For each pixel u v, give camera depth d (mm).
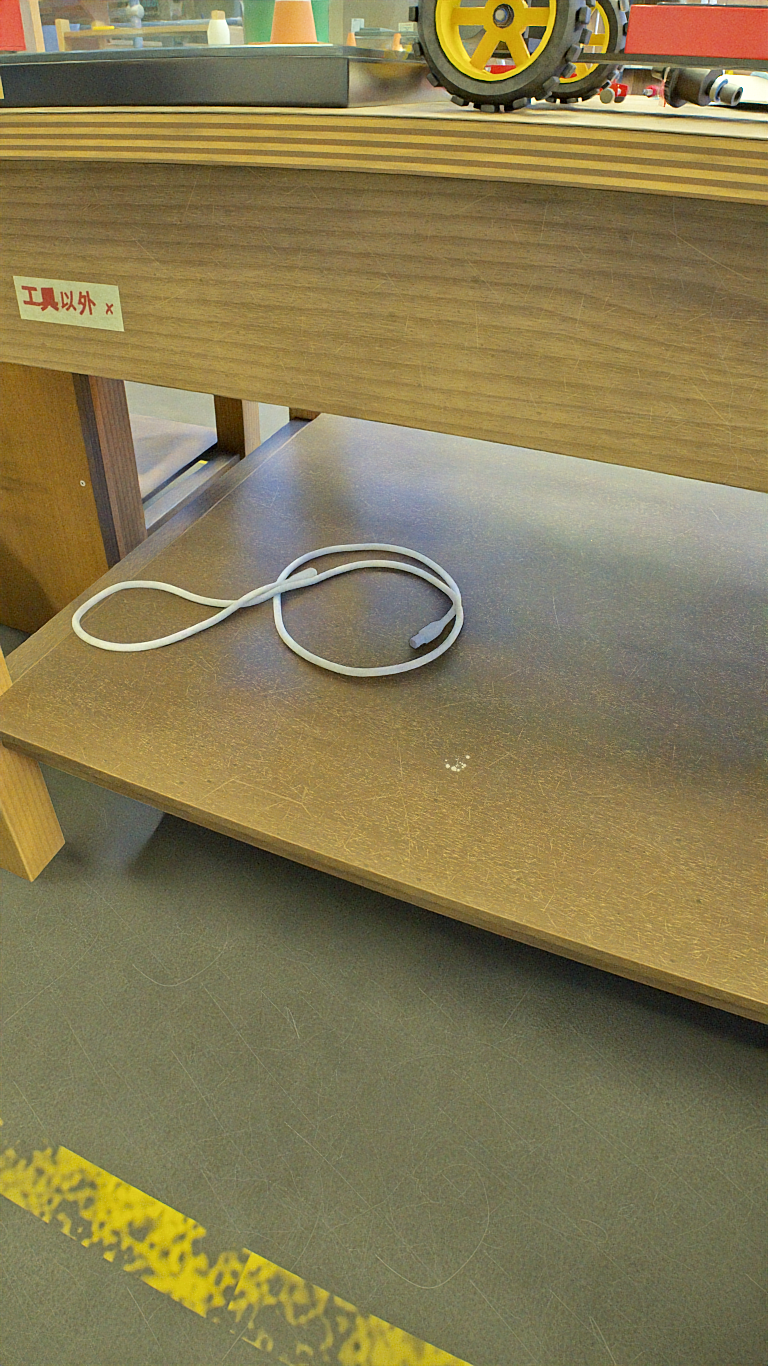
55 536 1044
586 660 768
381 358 353
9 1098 640
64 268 395
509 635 801
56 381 898
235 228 347
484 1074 666
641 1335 510
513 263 309
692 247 280
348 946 770
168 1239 558
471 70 299
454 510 1020
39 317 417
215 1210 576
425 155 276
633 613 834
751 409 302
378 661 765
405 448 1180
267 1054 679
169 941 771
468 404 349
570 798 622
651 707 712
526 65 291
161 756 656
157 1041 686
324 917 797
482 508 1026
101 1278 536
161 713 700
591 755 662
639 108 445
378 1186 592
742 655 775
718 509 1033
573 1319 518
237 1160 606
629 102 582
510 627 812
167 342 394
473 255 313
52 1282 532
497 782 637
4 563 1122
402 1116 636
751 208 266
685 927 524
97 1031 692
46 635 811
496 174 270
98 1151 608
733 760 656
